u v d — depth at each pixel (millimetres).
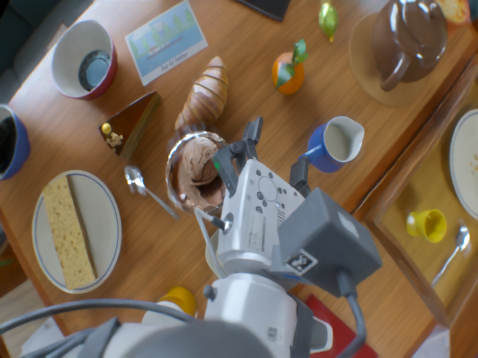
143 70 473
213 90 418
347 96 472
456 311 413
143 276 452
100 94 421
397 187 423
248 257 223
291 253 168
